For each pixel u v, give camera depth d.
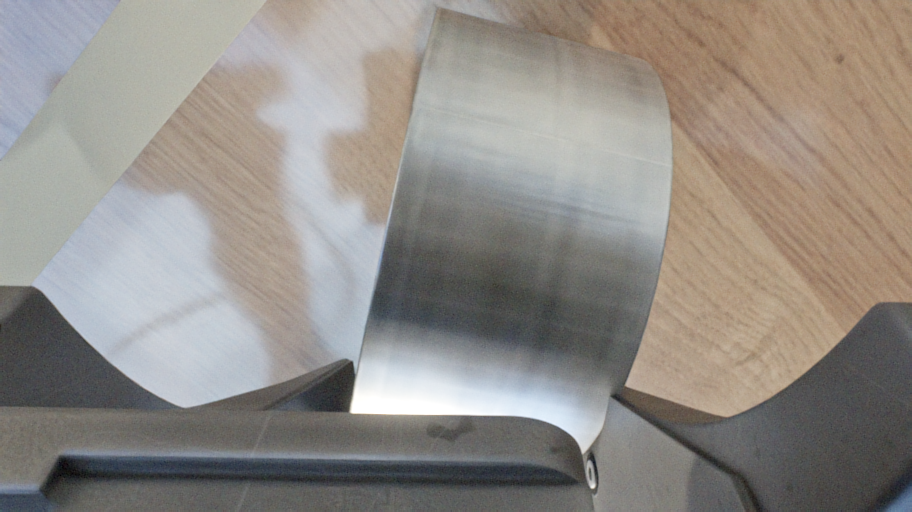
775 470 0.057
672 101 0.194
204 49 0.184
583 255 0.101
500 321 0.102
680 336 0.228
